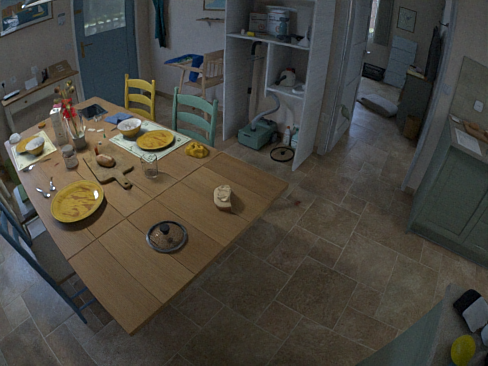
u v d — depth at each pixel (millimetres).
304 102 2154
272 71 2283
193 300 1516
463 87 1577
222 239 971
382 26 4868
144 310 723
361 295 1540
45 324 1192
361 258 1782
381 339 1268
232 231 1003
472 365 375
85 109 1806
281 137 3011
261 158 2719
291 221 2069
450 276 1567
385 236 1940
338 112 2574
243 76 2745
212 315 1443
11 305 1211
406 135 3299
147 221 1012
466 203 1496
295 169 2600
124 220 1005
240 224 1032
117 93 3507
